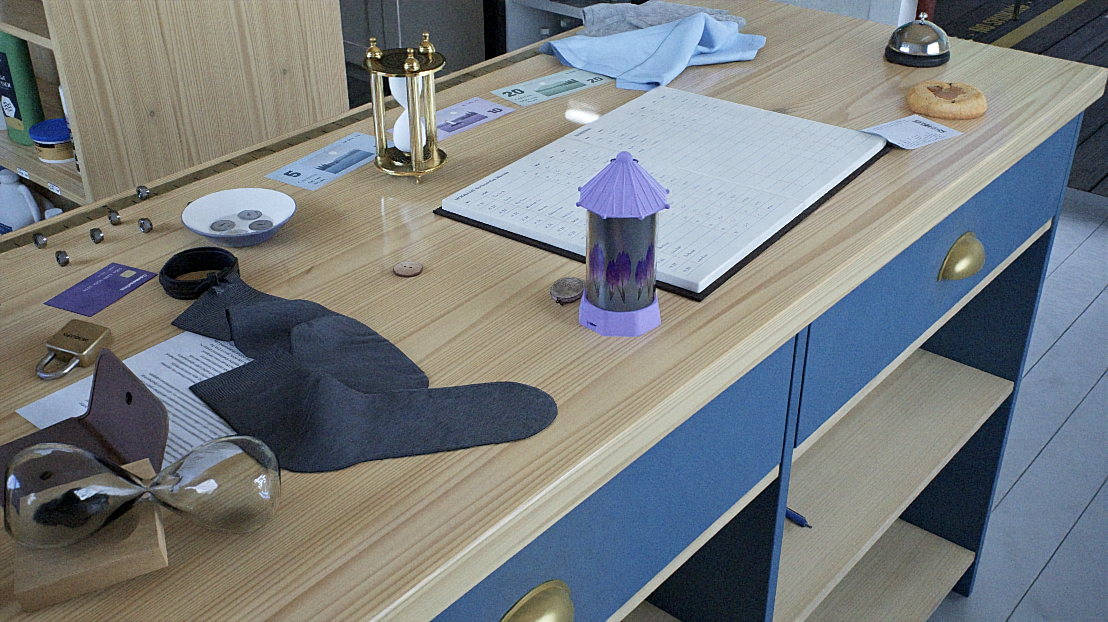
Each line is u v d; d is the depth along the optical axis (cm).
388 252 113.7
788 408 116.3
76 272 110.3
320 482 83.5
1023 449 241.2
